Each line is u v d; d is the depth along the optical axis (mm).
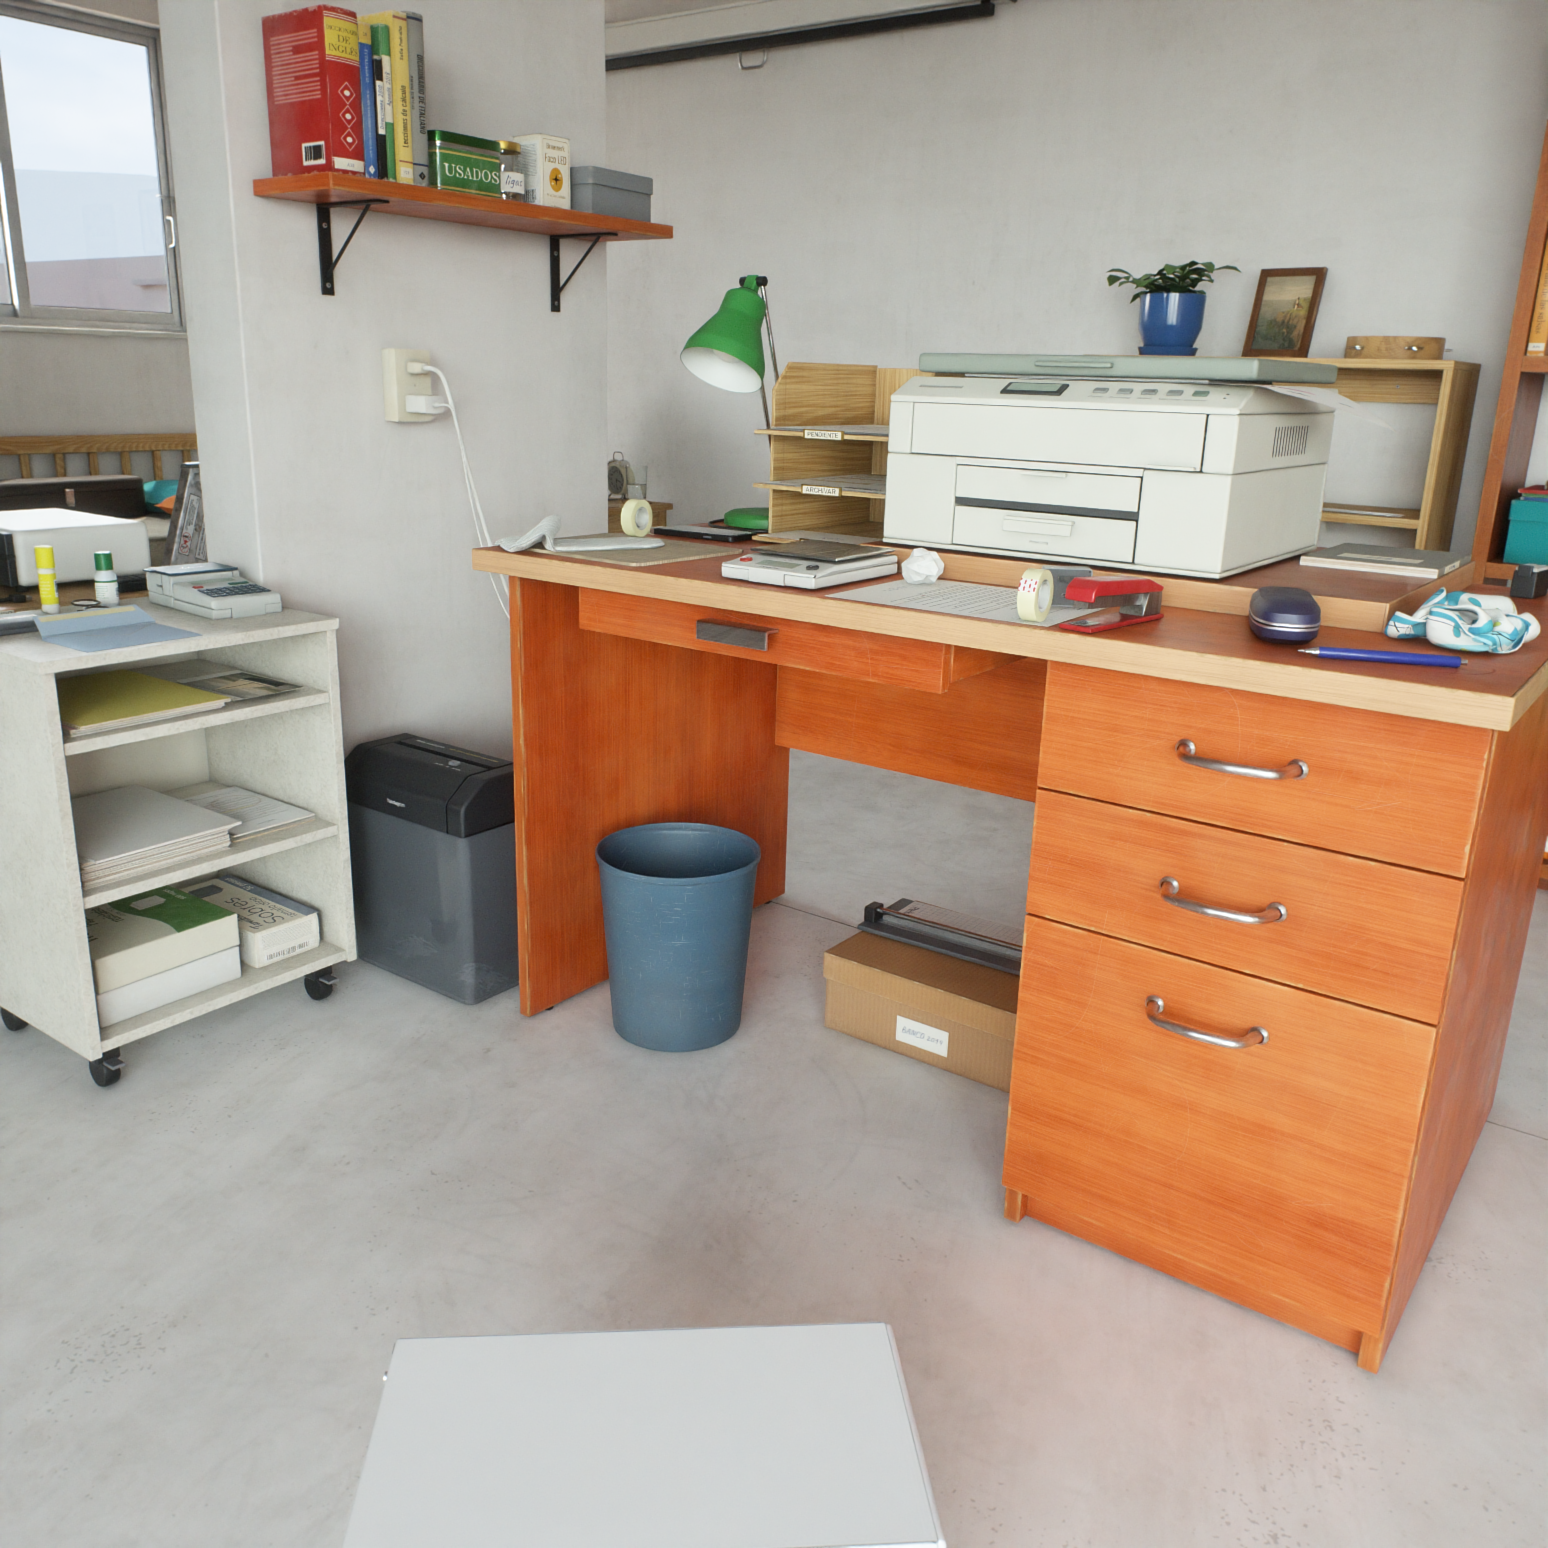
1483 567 2706
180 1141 1750
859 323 3822
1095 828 1426
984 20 3422
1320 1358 1418
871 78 3641
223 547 2161
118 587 2136
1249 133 3107
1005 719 2201
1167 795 1370
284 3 1968
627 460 4450
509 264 2396
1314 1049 1334
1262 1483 1254
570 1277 1510
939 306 3664
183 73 1964
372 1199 1640
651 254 4211
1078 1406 1341
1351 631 1420
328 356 2138
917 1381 1369
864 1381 866
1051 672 1419
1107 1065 1478
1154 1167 1470
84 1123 1785
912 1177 1718
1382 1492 1247
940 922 2168
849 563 1629
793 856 2849
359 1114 1825
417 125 1982
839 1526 757
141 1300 1453
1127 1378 1381
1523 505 2667
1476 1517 1223
